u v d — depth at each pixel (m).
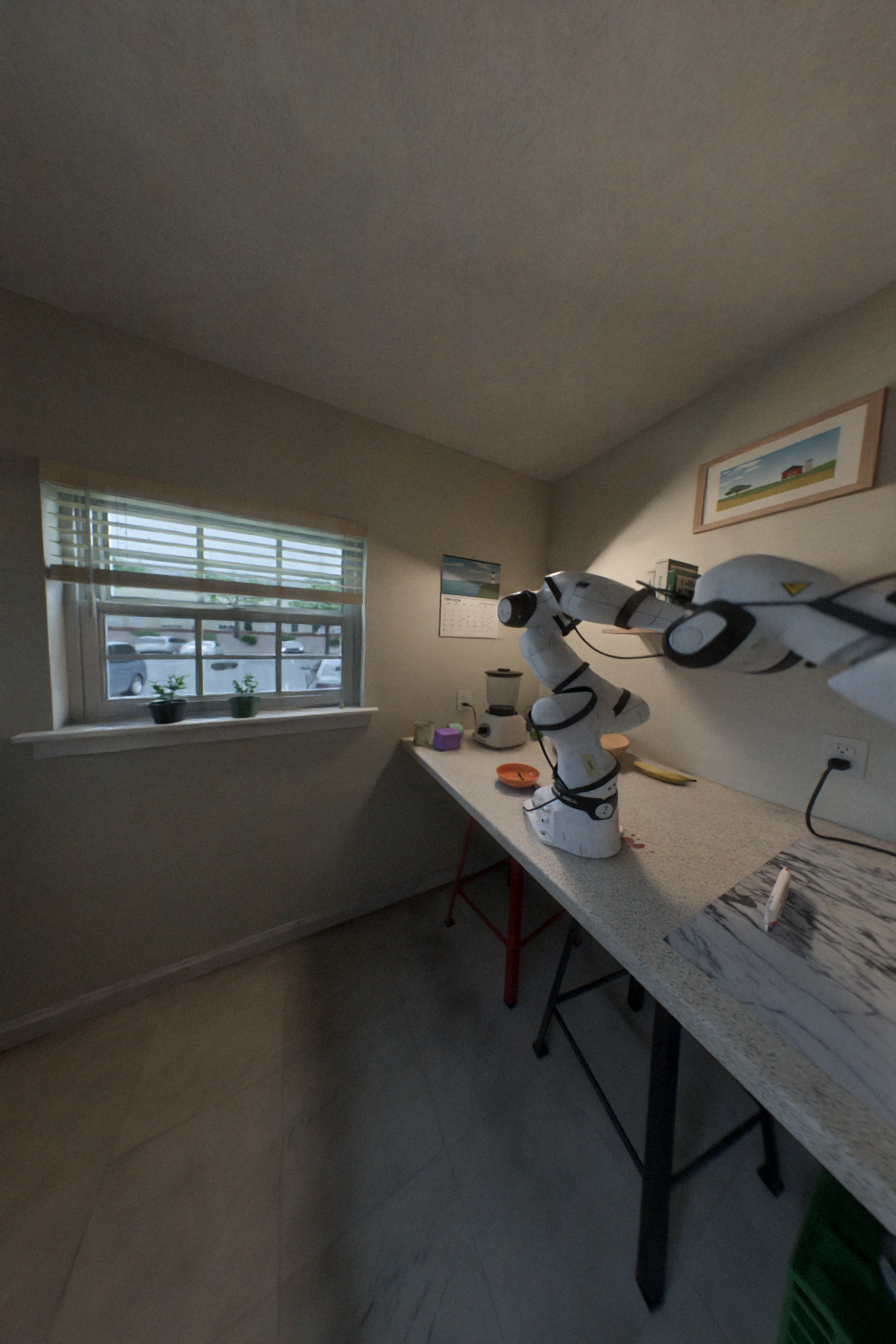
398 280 0.673
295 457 1.001
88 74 0.435
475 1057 0.819
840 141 0.474
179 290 0.704
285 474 0.992
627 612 0.530
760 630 0.332
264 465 0.965
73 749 0.816
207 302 0.728
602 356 0.836
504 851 1.557
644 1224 0.534
